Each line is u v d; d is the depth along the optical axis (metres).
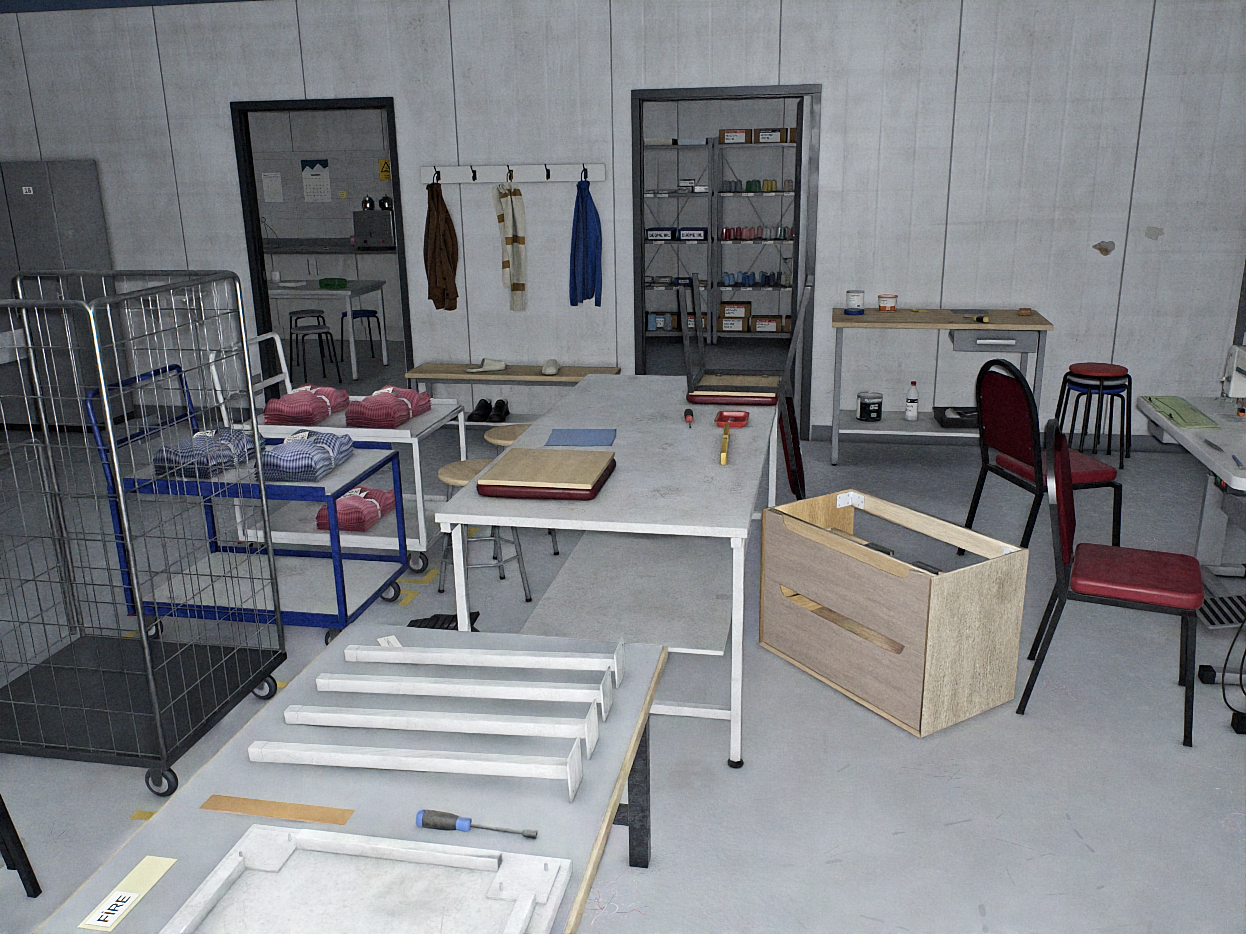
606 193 6.532
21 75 7.057
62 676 3.485
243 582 4.231
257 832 1.889
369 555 4.430
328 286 8.689
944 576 3.190
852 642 3.528
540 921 1.664
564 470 3.230
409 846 1.811
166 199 7.113
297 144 10.802
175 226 7.157
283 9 6.590
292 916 1.685
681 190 9.801
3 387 7.218
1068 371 6.306
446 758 2.075
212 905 1.703
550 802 2.011
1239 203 5.871
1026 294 6.227
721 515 2.972
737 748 3.162
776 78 6.149
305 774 2.117
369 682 2.414
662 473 3.370
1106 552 3.496
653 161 10.162
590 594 3.885
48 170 6.700
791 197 10.011
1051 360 6.307
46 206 6.758
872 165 6.185
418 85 6.564
